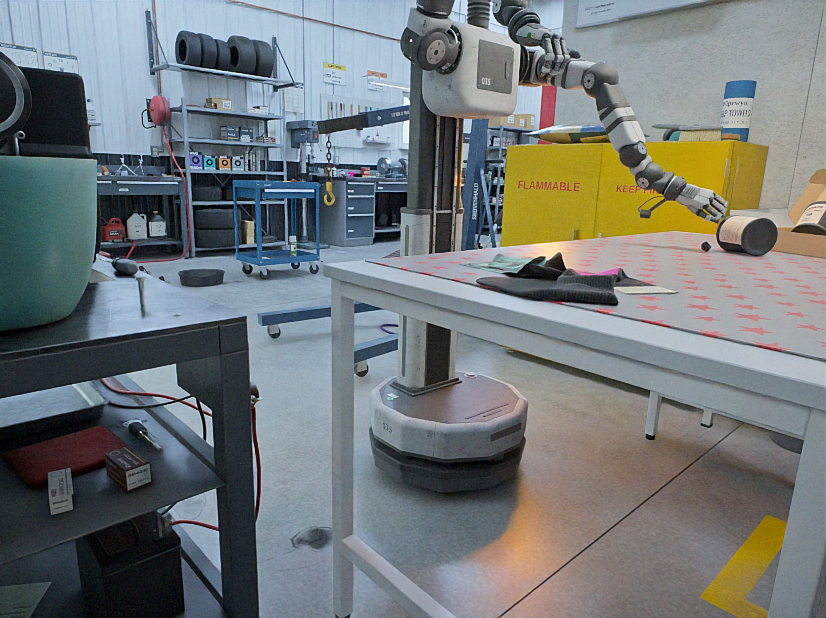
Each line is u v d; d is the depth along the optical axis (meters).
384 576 1.067
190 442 1.111
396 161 8.231
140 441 1.108
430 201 1.759
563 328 0.682
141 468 0.944
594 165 2.582
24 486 0.942
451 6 1.387
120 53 5.789
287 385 2.590
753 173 2.395
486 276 0.960
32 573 1.141
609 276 0.859
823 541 0.515
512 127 9.533
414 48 1.422
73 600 1.073
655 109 2.800
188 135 6.411
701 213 1.395
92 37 5.606
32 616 1.032
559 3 9.469
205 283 4.686
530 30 1.087
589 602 1.315
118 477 0.946
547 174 2.771
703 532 1.592
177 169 6.204
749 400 0.546
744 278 1.020
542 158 2.779
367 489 1.757
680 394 0.596
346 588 1.208
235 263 5.911
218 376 0.932
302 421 2.222
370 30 7.798
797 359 0.563
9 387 0.724
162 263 5.774
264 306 4.081
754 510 1.707
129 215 6.148
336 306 1.064
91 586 1.021
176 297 1.045
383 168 8.092
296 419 2.238
